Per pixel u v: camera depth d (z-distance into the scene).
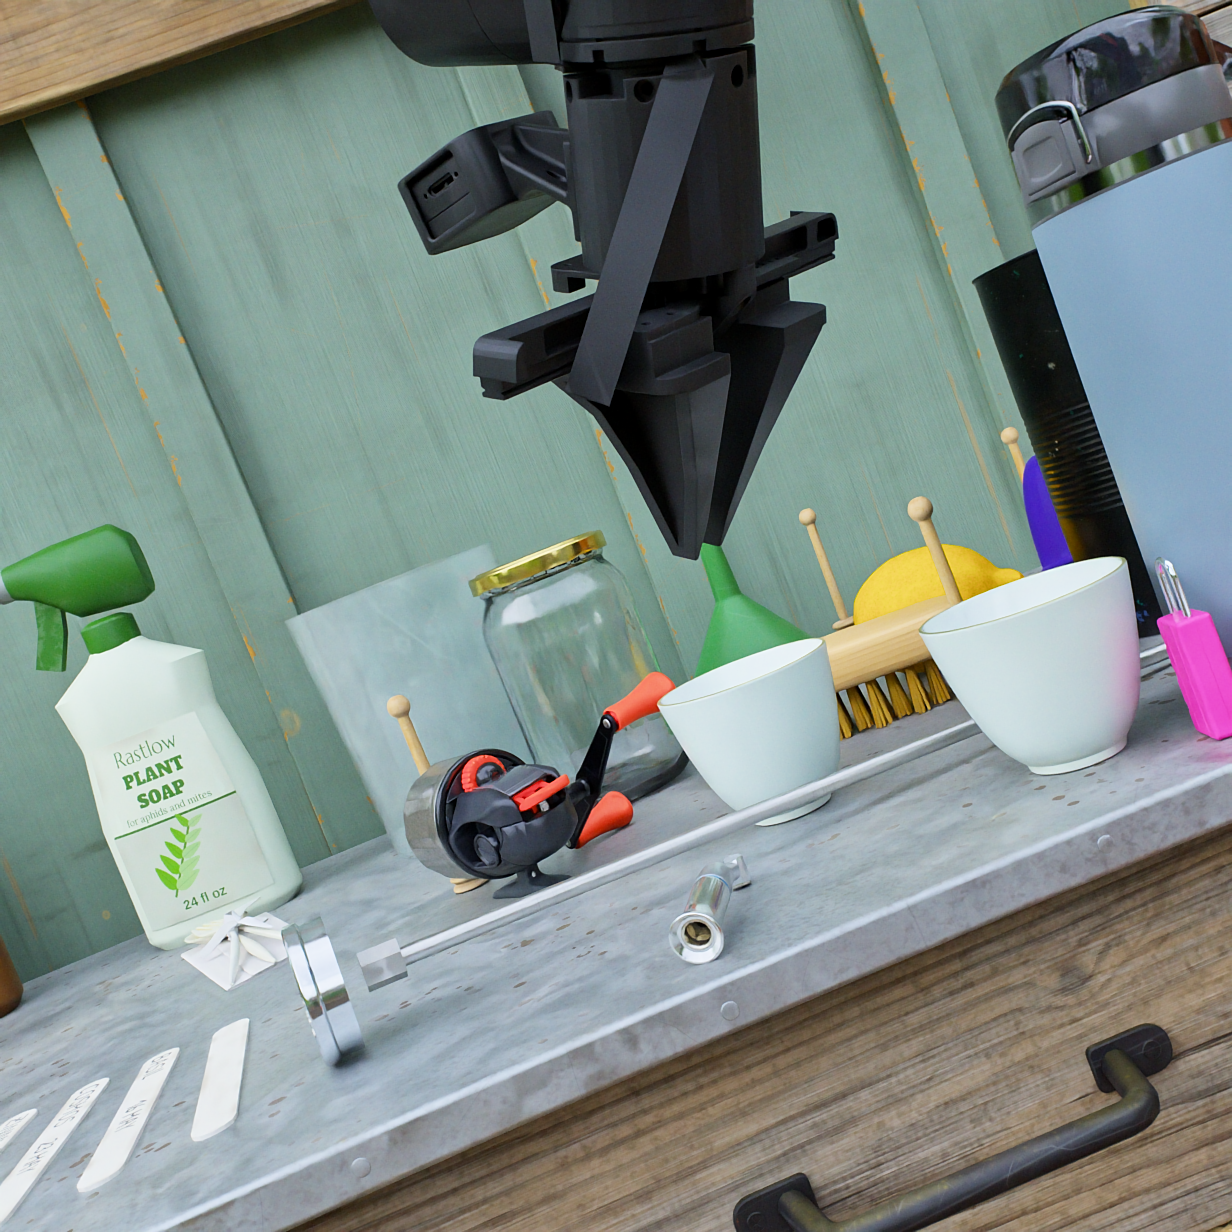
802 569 1.123
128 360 1.046
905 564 0.843
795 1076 0.524
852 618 1.027
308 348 1.076
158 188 1.060
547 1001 0.533
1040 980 0.532
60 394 1.059
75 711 0.926
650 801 0.810
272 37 1.063
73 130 1.035
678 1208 0.522
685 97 0.401
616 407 0.462
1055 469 0.717
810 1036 0.524
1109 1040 0.532
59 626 0.940
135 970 0.921
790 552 1.121
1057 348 0.689
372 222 1.076
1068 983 0.533
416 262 1.081
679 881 0.623
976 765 0.622
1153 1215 0.540
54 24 1.010
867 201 1.115
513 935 0.643
